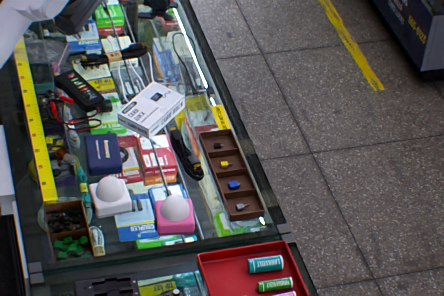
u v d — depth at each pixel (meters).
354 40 4.113
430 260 3.224
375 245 3.259
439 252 3.253
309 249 3.228
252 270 1.847
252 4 4.265
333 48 4.062
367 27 4.189
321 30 4.152
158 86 2.198
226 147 2.123
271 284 1.822
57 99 2.157
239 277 1.853
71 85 2.217
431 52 3.814
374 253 3.232
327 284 3.122
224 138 2.144
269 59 3.979
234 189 2.029
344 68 3.966
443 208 3.407
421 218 3.365
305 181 3.465
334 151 3.591
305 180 3.469
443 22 3.731
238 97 3.788
